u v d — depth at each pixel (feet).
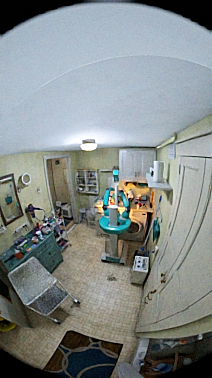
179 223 2.066
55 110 1.073
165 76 0.448
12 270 2.322
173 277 1.531
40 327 1.523
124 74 0.516
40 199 6.149
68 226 10.322
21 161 4.510
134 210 7.326
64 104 0.968
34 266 2.882
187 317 0.480
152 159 6.938
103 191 9.951
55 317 2.404
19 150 3.383
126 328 2.168
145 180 7.507
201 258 0.919
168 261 2.197
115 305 3.487
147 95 0.821
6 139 1.526
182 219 1.928
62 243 7.298
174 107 0.963
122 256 6.286
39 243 4.430
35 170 5.575
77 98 0.884
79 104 1.040
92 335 1.799
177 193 2.369
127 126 2.198
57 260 5.667
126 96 0.894
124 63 0.384
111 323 2.491
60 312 2.769
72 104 1.009
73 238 8.659
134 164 7.402
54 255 5.437
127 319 2.654
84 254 7.026
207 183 1.063
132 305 3.403
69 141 3.852
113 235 5.583
